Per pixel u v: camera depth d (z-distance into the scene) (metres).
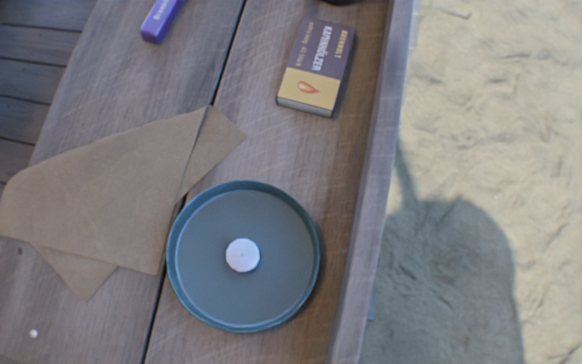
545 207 1.310
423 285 1.246
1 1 1.568
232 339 0.448
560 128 1.389
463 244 1.281
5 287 0.461
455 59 1.465
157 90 0.533
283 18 0.562
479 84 1.435
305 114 0.522
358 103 0.526
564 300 1.223
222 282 0.463
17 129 1.396
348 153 0.507
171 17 0.551
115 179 0.497
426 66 1.455
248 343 0.447
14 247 0.475
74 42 1.494
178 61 0.544
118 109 0.526
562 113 1.406
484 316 1.218
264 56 0.545
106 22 0.565
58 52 1.484
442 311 1.224
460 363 1.178
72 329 0.449
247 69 0.540
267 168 0.502
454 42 1.485
